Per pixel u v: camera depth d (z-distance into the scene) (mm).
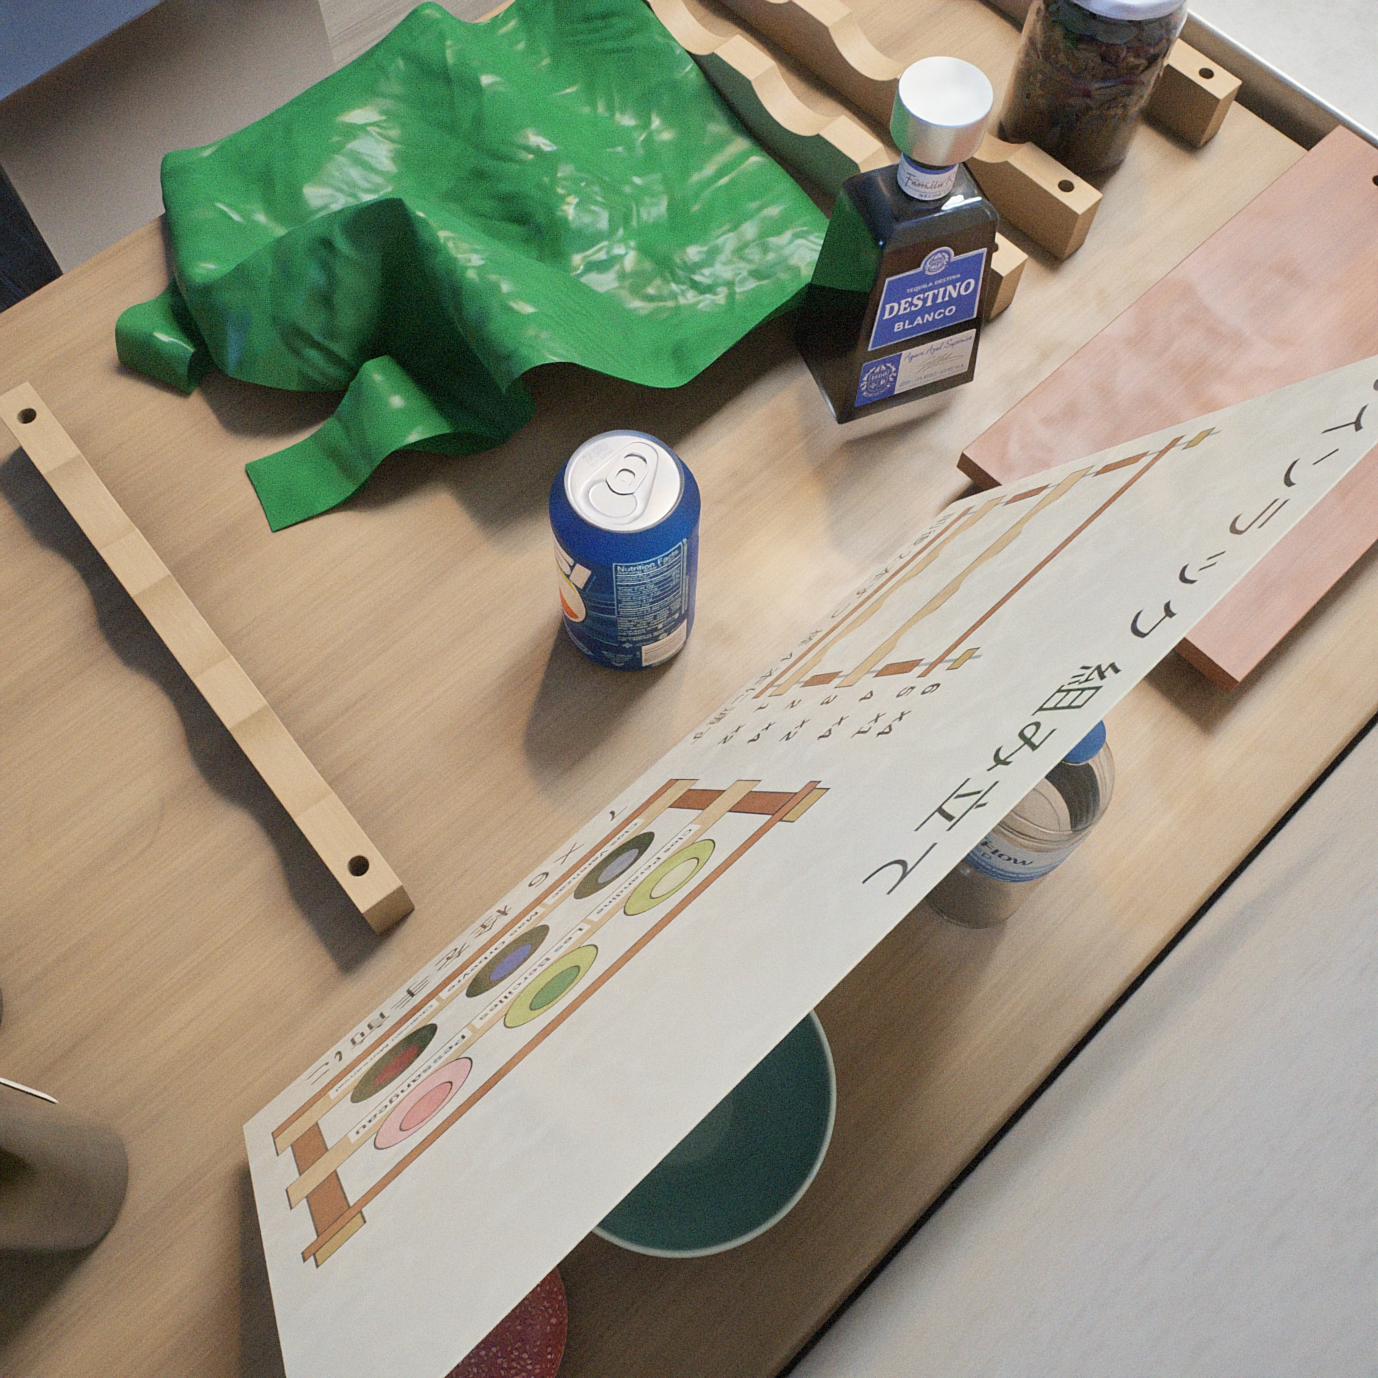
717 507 690
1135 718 651
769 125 774
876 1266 608
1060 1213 343
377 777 625
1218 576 360
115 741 628
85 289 731
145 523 674
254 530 675
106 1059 571
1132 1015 555
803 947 332
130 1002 581
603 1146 310
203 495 682
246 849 610
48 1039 573
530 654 653
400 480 690
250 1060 573
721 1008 333
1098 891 616
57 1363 525
